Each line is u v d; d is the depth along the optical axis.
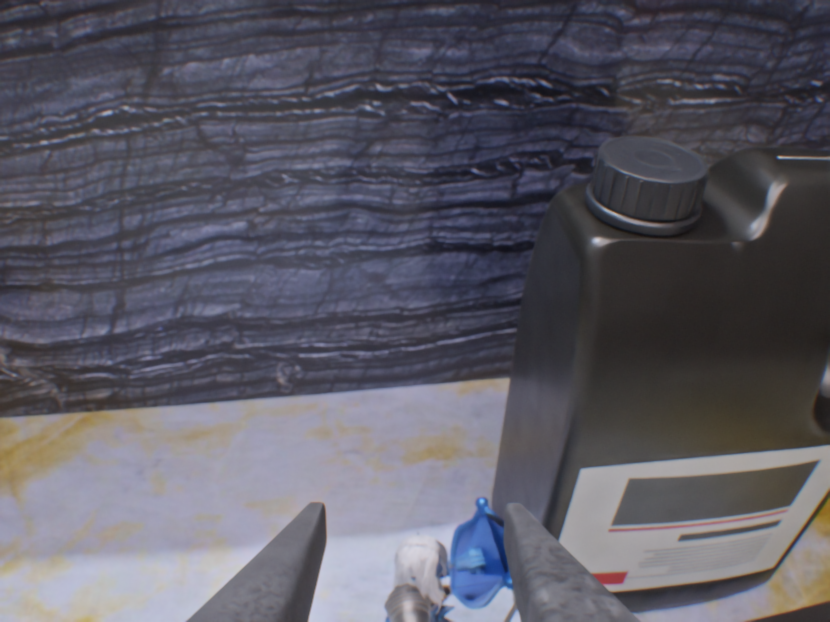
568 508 0.341
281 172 0.454
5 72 0.380
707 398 0.292
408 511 0.495
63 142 0.415
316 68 0.412
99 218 0.453
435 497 0.506
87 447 0.535
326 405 0.583
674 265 0.269
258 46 0.398
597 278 0.271
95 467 0.518
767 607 0.428
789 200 0.268
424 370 0.594
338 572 0.452
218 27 0.386
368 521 0.487
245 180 0.453
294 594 0.108
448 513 0.494
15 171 0.421
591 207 0.283
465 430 0.563
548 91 0.444
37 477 0.507
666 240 0.268
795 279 0.273
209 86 0.408
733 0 0.418
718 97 0.463
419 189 0.478
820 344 0.284
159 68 0.396
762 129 0.485
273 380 0.575
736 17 0.426
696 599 0.419
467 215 0.498
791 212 0.269
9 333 0.502
